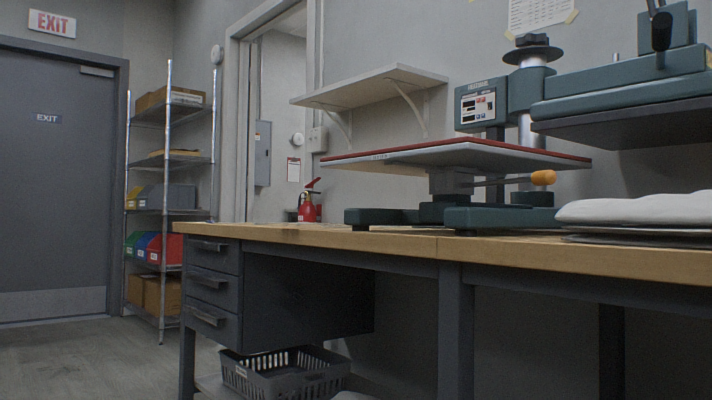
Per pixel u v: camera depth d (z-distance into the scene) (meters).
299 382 1.574
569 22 1.387
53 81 3.726
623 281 0.610
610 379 1.175
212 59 3.371
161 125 4.138
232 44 3.250
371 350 2.012
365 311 1.766
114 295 3.870
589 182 1.328
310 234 1.105
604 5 1.313
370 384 1.817
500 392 1.523
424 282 1.793
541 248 0.658
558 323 1.382
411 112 1.879
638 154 1.232
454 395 0.802
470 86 1.398
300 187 4.997
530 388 1.443
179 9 4.114
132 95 3.998
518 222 0.878
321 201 2.340
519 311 1.481
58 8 3.681
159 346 3.020
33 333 3.293
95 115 3.902
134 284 3.694
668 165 1.178
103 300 3.909
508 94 1.235
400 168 1.047
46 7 3.632
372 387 1.785
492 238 0.753
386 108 1.995
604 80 1.053
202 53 3.654
